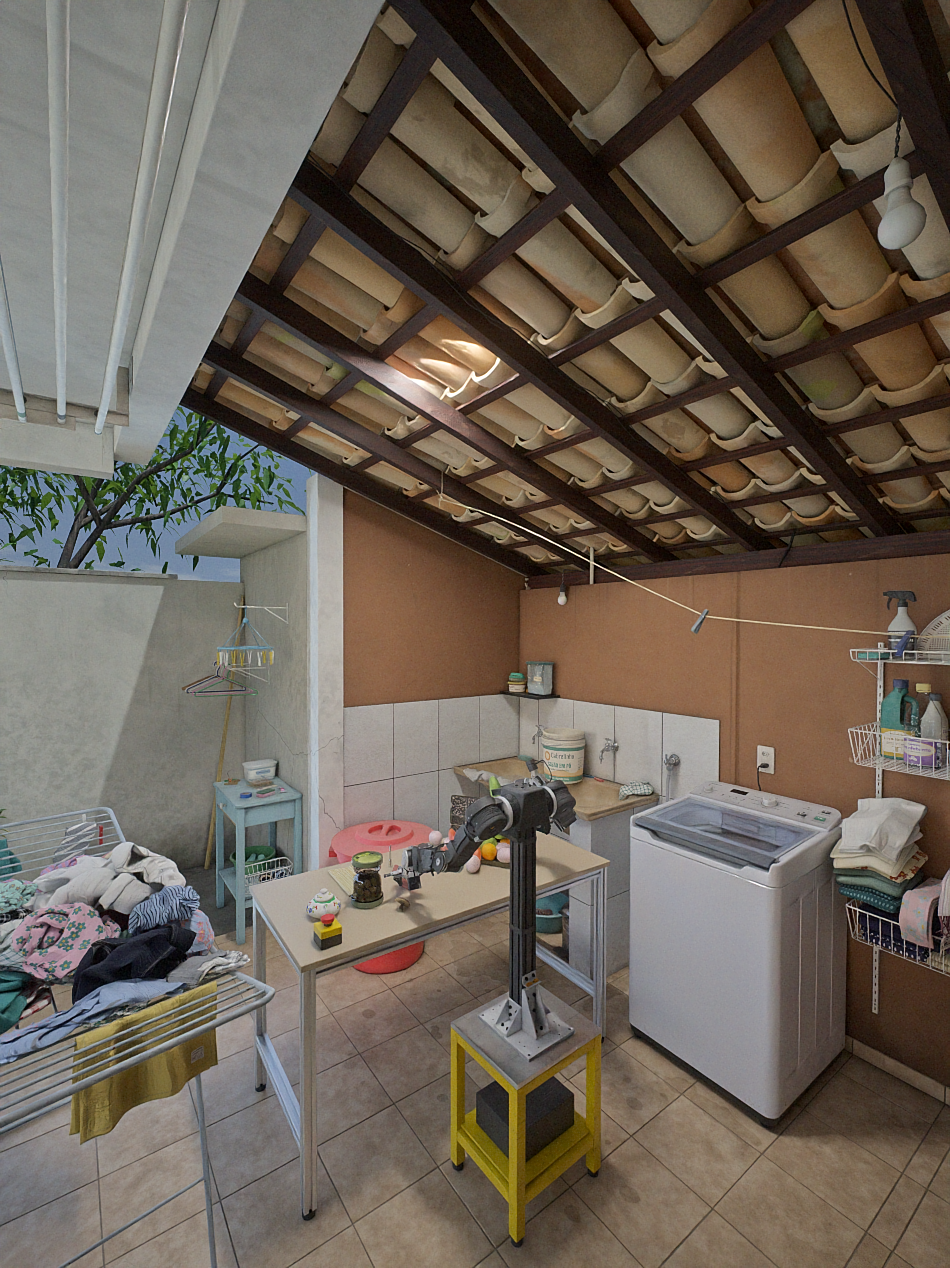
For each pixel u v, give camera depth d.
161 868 1.593
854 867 2.003
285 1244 1.576
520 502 3.018
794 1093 1.993
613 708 3.262
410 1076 2.172
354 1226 1.626
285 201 1.552
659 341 1.710
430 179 1.408
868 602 2.231
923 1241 1.584
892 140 1.039
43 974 1.268
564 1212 1.664
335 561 3.107
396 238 1.502
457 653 3.628
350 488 3.149
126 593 3.823
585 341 1.720
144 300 1.664
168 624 3.976
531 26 1.020
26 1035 1.087
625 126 1.125
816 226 1.217
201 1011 1.217
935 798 2.065
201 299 1.454
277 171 1.048
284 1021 2.477
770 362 1.625
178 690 4.020
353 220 1.429
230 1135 1.916
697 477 2.429
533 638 3.825
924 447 1.867
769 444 1.988
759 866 1.963
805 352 1.555
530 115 1.081
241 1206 1.679
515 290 1.630
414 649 3.438
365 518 3.232
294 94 0.896
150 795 3.926
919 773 1.893
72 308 1.703
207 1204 1.358
